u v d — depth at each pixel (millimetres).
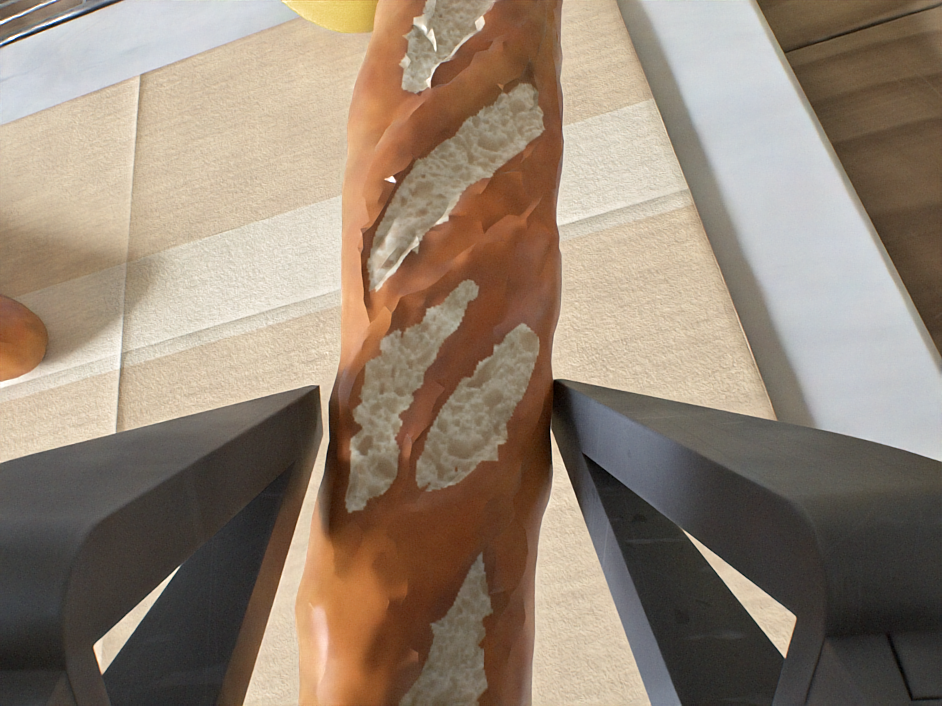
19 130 347
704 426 88
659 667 90
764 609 184
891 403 201
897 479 64
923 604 56
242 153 301
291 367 251
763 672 88
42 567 54
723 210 239
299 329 256
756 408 205
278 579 107
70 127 338
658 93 265
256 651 98
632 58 269
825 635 56
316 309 258
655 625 92
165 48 352
